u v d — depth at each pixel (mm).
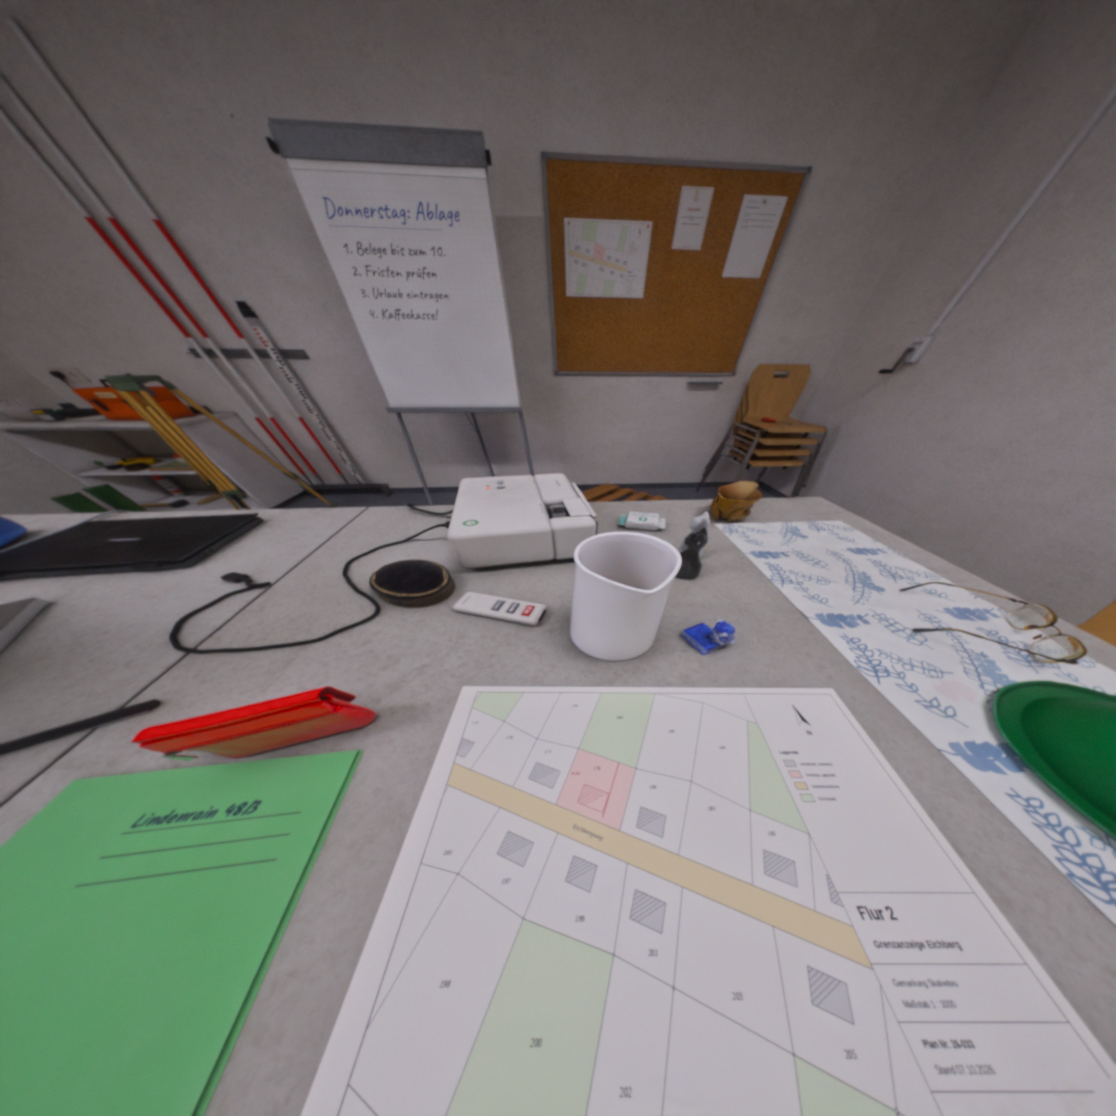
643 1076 149
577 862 212
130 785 245
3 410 1511
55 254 1332
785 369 1836
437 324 1325
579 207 1319
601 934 185
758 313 1679
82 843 216
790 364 1821
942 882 205
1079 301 1005
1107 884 204
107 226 1280
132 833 221
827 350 1852
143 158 1156
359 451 2164
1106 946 183
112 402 1537
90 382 1720
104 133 1109
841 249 1495
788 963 177
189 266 1363
